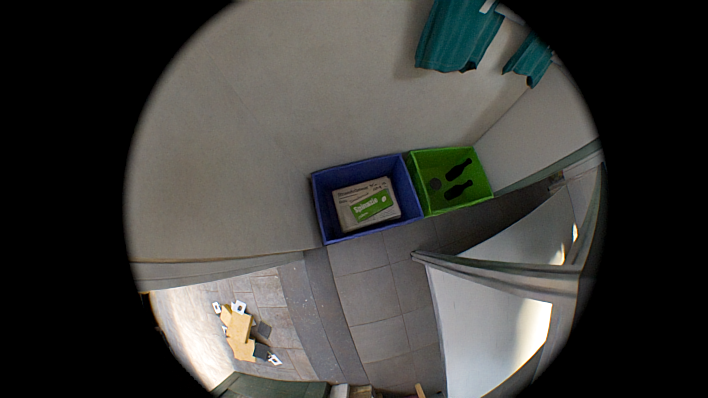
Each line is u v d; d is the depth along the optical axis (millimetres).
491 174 608
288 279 673
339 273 694
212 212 137
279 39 126
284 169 425
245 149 231
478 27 88
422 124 471
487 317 418
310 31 132
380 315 640
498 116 433
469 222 758
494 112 409
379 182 721
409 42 180
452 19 91
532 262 467
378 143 543
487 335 391
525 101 278
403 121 442
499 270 178
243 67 143
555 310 56
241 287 647
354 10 109
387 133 493
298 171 560
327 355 563
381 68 243
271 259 430
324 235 524
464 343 392
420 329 614
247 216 217
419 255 579
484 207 781
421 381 499
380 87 297
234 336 442
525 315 390
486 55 178
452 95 336
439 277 475
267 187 308
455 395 286
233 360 467
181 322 459
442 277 475
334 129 413
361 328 620
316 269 693
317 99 291
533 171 357
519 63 140
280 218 344
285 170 431
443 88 310
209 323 536
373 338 604
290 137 386
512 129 399
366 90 299
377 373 533
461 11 71
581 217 629
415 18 125
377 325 625
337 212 691
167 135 59
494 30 85
